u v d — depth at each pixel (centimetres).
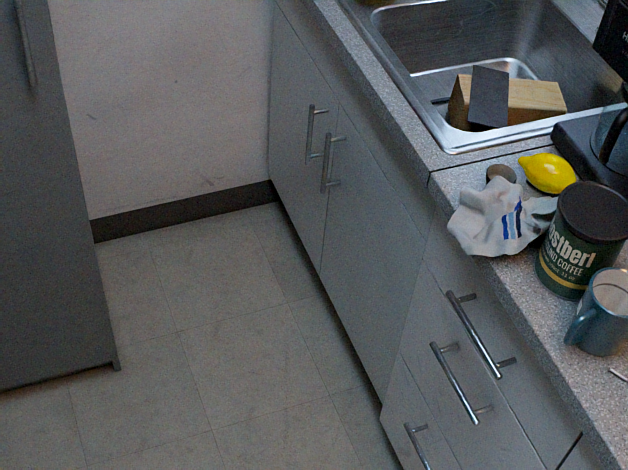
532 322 109.0
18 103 132.1
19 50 124.8
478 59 174.8
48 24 123.4
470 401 138.8
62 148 142.7
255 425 196.8
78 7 173.4
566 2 162.9
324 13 153.6
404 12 158.7
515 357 120.1
